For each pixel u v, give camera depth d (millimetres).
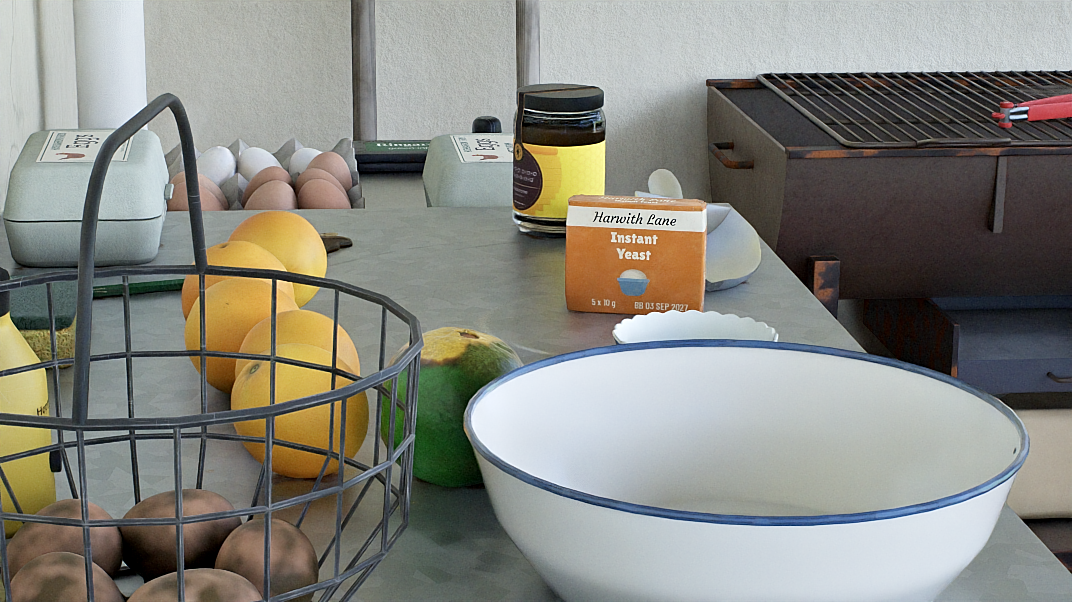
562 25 3009
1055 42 3102
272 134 3001
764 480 1048
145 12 2936
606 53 3027
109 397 1208
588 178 1564
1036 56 3104
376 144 2049
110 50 1955
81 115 1982
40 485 1012
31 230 1459
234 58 2967
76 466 1100
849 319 3175
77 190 1459
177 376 1246
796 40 3055
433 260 1509
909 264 2670
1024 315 3039
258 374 1059
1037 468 2811
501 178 1709
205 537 923
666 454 1051
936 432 1009
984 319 3014
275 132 3001
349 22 2974
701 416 1059
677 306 1375
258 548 889
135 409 1188
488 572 973
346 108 3004
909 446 1021
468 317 1372
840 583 852
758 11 3038
